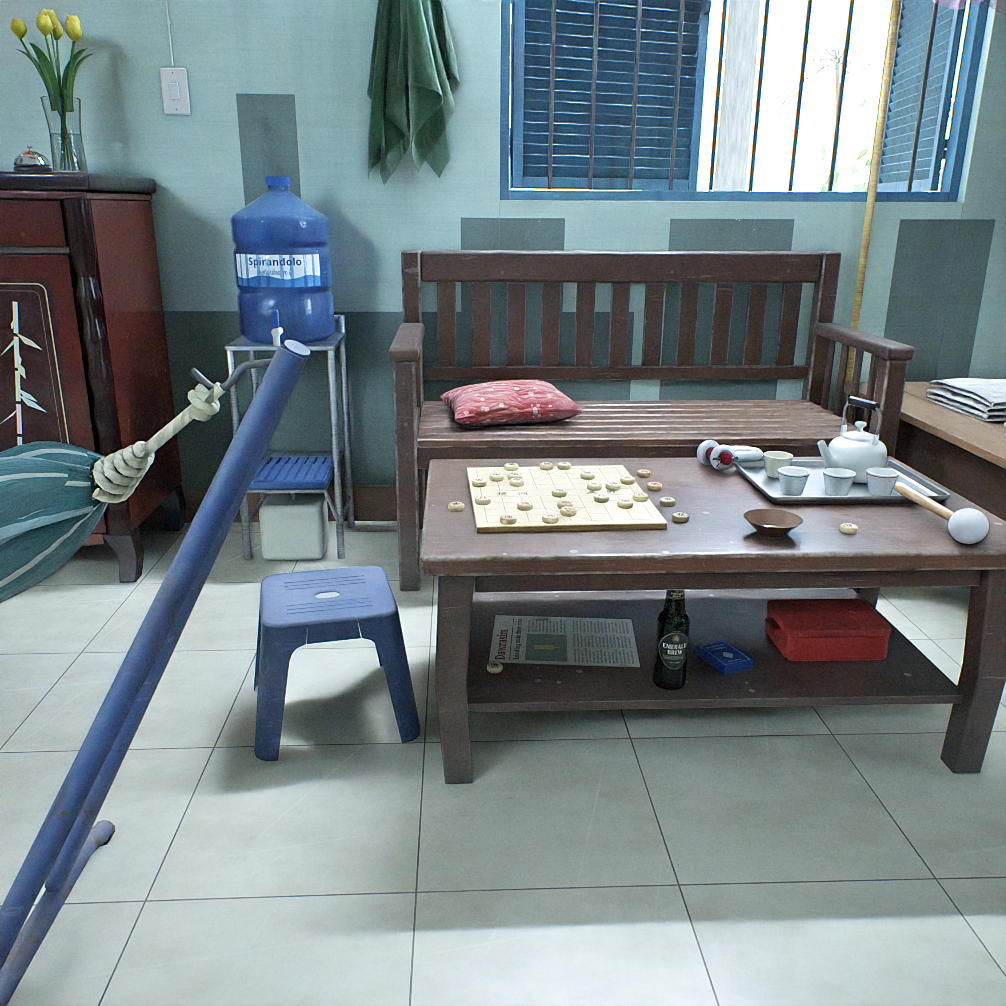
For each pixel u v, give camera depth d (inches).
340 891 53.93
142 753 67.33
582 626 74.61
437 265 104.05
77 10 97.52
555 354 108.31
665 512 65.68
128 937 50.54
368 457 114.35
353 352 110.16
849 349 110.87
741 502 68.02
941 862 56.73
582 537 60.61
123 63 99.29
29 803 61.72
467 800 62.19
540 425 96.66
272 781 64.13
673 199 107.73
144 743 68.57
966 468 86.41
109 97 100.26
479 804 61.79
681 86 113.18
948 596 95.46
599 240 107.42
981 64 104.38
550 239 107.12
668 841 58.34
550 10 103.75
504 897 53.53
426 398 112.35
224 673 78.81
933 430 90.52
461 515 64.76
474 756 67.15
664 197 107.61
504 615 76.52
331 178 103.89
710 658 68.48
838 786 64.02
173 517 112.17
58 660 80.92
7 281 87.60
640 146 113.37
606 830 59.31
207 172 103.09
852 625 69.00
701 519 64.26
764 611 77.78
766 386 113.91
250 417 33.69
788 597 80.60
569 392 112.96
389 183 104.35
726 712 73.23
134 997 46.76
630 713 72.98
